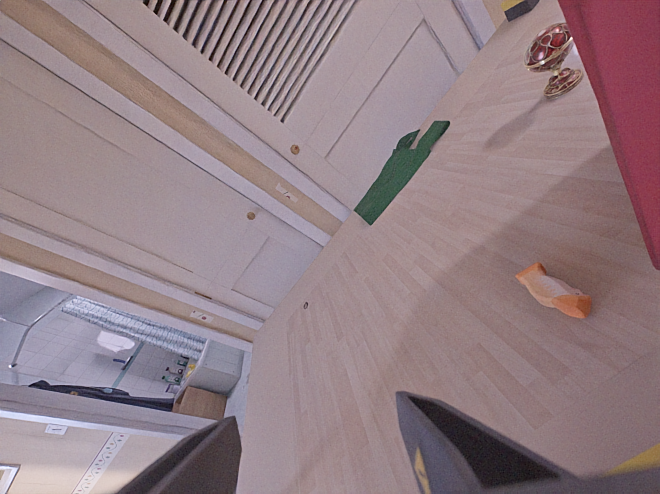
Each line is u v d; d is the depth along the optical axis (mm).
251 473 548
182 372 3006
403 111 875
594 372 218
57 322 2620
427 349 358
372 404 386
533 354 259
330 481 377
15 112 671
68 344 2531
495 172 423
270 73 757
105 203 821
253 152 818
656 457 175
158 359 2995
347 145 892
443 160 563
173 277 991
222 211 913
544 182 344
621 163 148
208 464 62
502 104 498
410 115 887
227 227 938
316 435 448
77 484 1519
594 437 201
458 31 786
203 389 2757
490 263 347
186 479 53
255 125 796
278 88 763
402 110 873
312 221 997
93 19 604
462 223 425
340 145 887
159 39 655
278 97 785
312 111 810
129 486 56
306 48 744
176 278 996
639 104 116
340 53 751
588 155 315
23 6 580
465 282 364
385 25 740
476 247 379
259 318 1188
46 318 2588
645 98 113
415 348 375
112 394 2336
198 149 782
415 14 743
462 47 810
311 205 963
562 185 322
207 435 72
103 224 851
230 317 1127
